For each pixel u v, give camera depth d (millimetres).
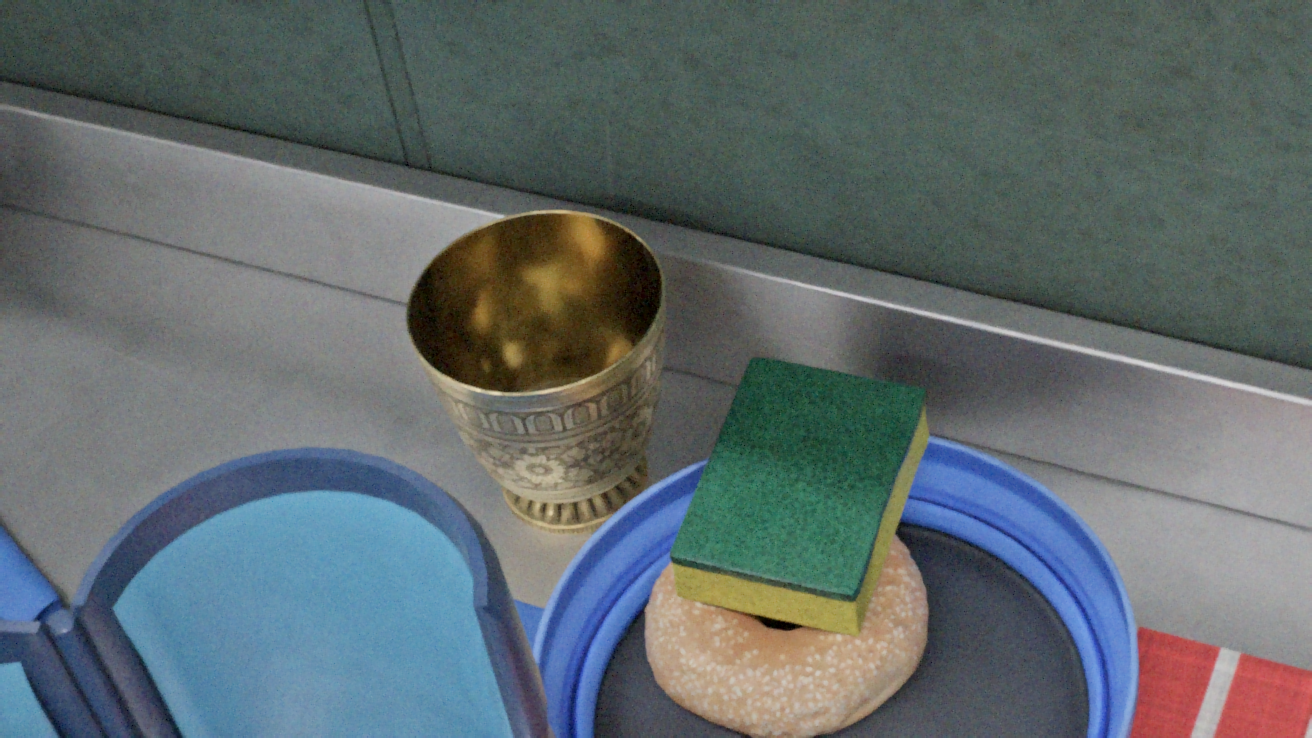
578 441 667
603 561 682
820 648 636
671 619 650
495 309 717
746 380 673
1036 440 708
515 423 657
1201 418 667
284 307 812
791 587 625
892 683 643
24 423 786
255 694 529
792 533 634
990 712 643
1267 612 662
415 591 504
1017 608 670
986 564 685
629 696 667
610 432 671
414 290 681
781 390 668
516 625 465
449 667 524
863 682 633
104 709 483
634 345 717
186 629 498
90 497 756
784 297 710
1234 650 654
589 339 729
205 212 816
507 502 727
